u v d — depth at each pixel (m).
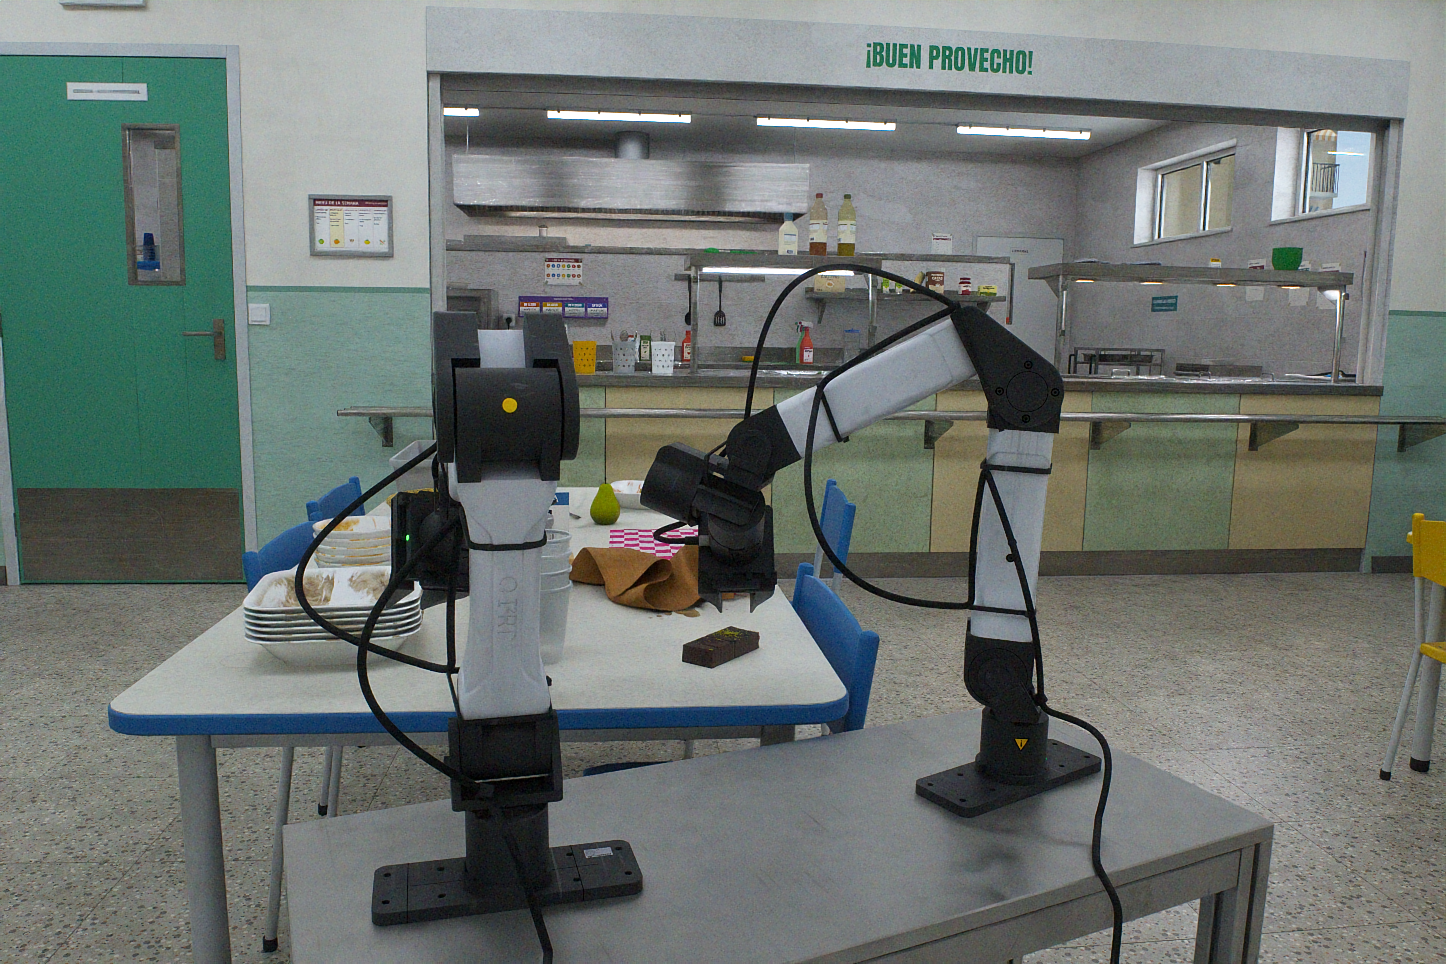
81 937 1.701
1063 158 10.227
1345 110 4.337
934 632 3.640
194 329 4.010
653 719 1.084
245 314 4.015
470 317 0.711
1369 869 1.991
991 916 0.764
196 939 1.126
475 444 0.651
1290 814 2.234
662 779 0.979
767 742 1.164
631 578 1.511
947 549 4.444
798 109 8.360
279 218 3.985
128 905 1.805
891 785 0.972
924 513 4.411
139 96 3.867
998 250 10.290
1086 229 10.087
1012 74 4.175
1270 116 4.401
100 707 2.765
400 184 4.014
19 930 1.713
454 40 3.942
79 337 3.969
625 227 9.896
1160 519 4.525
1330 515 4.608
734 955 0.698
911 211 10.149
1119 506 4.497
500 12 3.945
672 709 1.085
